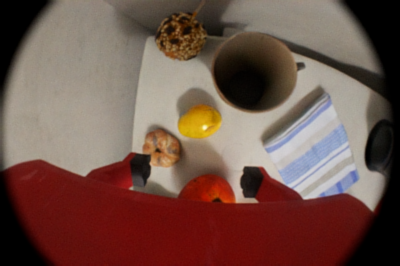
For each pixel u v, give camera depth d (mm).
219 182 234
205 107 232
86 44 203
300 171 228
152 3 218
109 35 247
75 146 250
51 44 133
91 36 205
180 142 307
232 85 243
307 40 221
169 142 292
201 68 262
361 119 172
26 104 124
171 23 175
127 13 256
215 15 251
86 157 286
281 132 223
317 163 215
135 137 343
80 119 251
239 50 138
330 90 191
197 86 272
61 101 194
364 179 183
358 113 173
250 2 174
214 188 221
